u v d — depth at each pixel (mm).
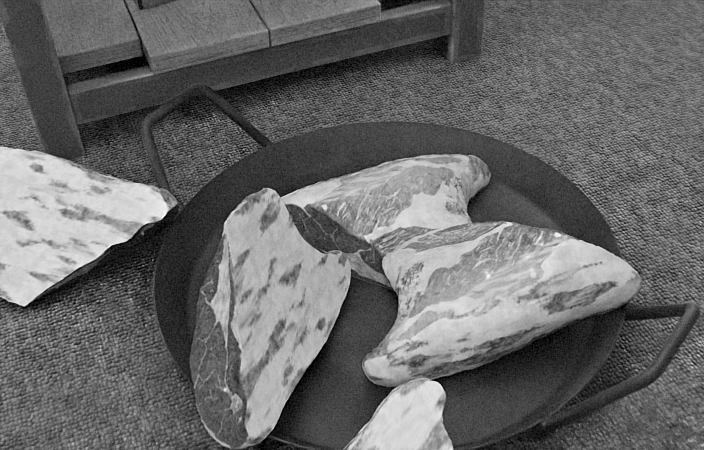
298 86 1055
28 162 843
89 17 991
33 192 834
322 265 773
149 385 752
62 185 827
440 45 1090
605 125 983
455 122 995
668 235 857
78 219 814
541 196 888
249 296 673
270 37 966
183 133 998
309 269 754
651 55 1078
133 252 866
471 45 1069
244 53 970
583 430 705
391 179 840
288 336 701
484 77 1055
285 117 1012
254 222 706
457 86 1044
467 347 711
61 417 732
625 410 717
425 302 723
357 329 785
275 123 1005
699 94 1018
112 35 962
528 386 736
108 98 945
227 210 894
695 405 717
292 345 702
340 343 775
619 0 1172
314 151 939
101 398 744
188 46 940
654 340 767
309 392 739
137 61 1106
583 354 754
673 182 912
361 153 948
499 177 916
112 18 987
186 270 835
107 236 802
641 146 955
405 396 611
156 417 728
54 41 958
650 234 859
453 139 934
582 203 852
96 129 1009
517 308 710
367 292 816
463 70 1067
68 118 938
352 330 785
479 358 720
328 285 772
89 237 806
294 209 824
